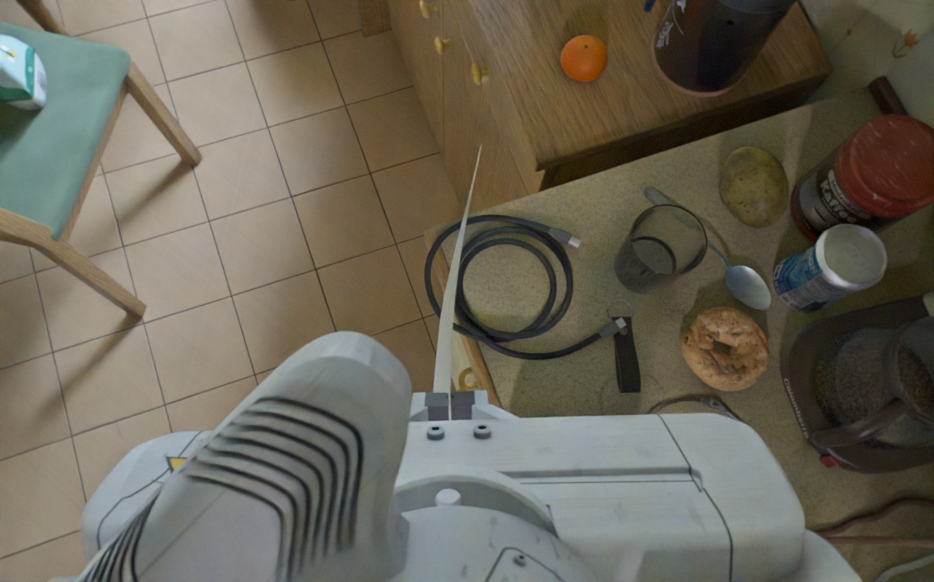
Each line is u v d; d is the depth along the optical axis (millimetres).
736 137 885
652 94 943
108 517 180
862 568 754
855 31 929
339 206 1800
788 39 973
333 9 1953
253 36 1921
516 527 155
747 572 182
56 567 1552
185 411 1649
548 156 913
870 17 899
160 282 1729
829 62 966
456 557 141
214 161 1819
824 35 984
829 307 830
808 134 890
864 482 778
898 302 801
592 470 213
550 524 187
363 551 137
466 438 232
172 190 1794
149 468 214
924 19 826
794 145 885
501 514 158
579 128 925
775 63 962
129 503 186
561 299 820
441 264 826
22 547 1560
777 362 810
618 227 847
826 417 760
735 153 824
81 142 1335
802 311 817
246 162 1822
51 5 1921
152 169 1807
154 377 1667
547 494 204
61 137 1335
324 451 133
